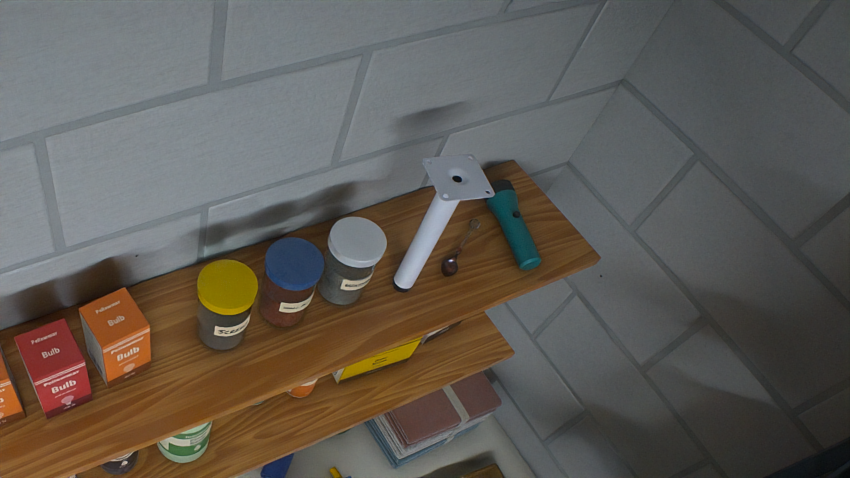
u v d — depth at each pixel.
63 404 0.853
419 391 1.260
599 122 1.156
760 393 1.031
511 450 1.691
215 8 0.646
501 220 1.039
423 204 1.079
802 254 0.901
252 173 0.885
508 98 0.986
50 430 0.859
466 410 1.566
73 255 0.871
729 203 0.982
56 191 0.764
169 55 0.670
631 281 1.207
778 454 1.029
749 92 0.895
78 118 0.689
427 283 0.998
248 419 1.220
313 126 0.856
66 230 0.826
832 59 0.778
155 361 0.916
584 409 1.431
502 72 0.925
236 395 0.893
